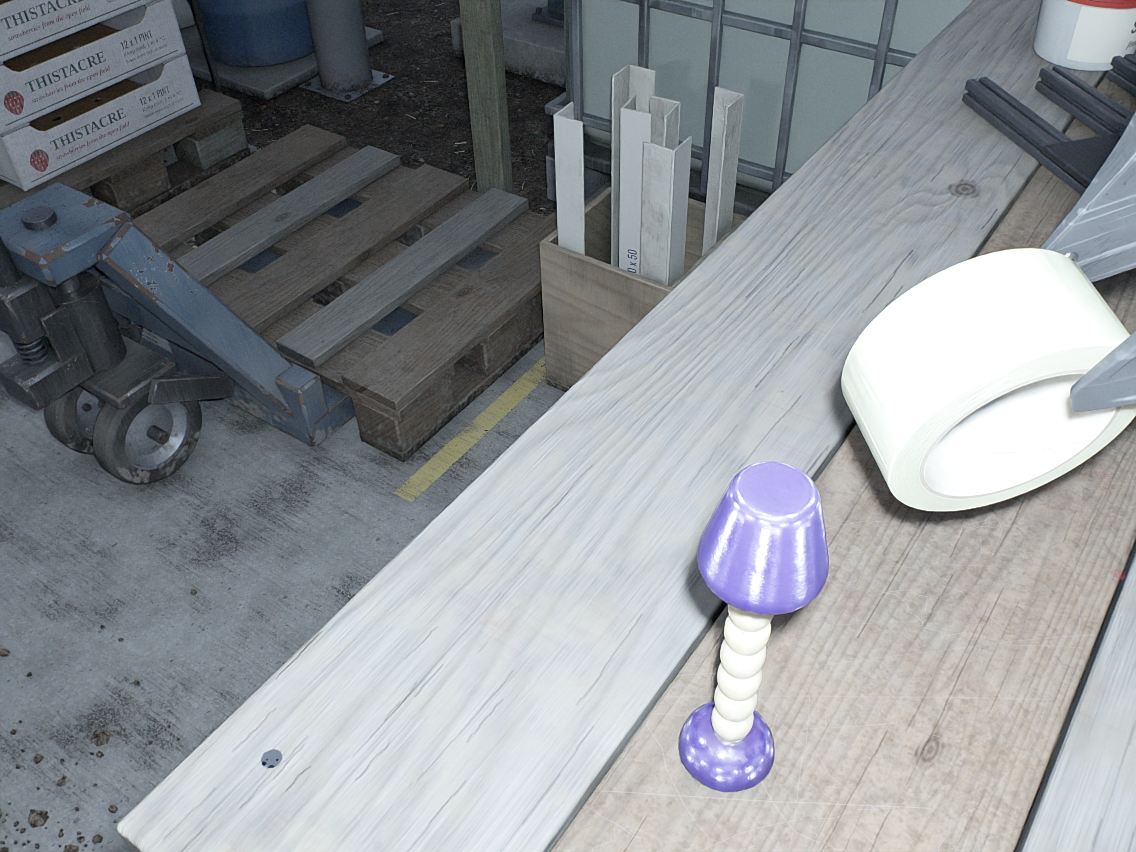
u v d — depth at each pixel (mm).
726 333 673
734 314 688
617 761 455
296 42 2810
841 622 505
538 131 2575
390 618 513
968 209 776
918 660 489
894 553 536
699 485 575
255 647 1462
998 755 452
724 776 437
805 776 447
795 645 496
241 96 2757
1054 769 448
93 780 1319
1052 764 459
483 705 476
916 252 736
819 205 785
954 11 1480
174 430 1706
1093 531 544
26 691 1418
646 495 570
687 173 1487
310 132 2282
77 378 1543
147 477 1670
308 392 1637
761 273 722
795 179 814
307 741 465
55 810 1290
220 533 1620
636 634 503
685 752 448
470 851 426
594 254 1802
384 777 451
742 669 401
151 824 438
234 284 1902
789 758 453
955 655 490
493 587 526
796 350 659
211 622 1495
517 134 2567
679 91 1826
